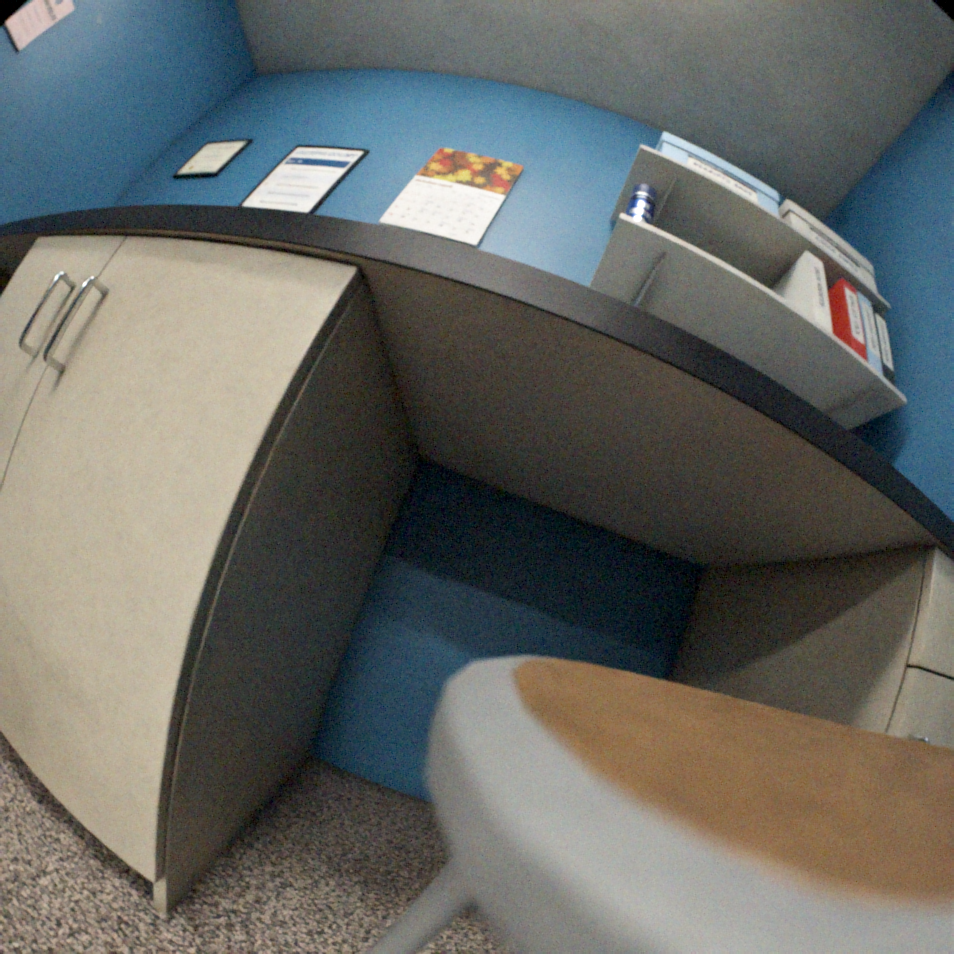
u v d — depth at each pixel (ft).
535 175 3.688
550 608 2.863
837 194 3.433
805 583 1.770
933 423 2.063
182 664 0.794
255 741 1.392
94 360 0.924
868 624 1.224
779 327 2.558
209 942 0.609
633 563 2.951
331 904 1.162
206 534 0.854
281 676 1.542
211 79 3.499
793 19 1.360
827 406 3.018
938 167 1.369
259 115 3.919
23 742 0.640
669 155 2.723
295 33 3.397
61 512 0.828
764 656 1.869
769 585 2.084
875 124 1.974
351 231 0.988
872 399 2.558
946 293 1.798
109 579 0.809
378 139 3.748
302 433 1.096
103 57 1.427
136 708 0.748
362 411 1.499
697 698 0.616
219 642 0.954
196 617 0.825
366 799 2.263
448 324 1.188
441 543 2.912
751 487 1.388
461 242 3.386
